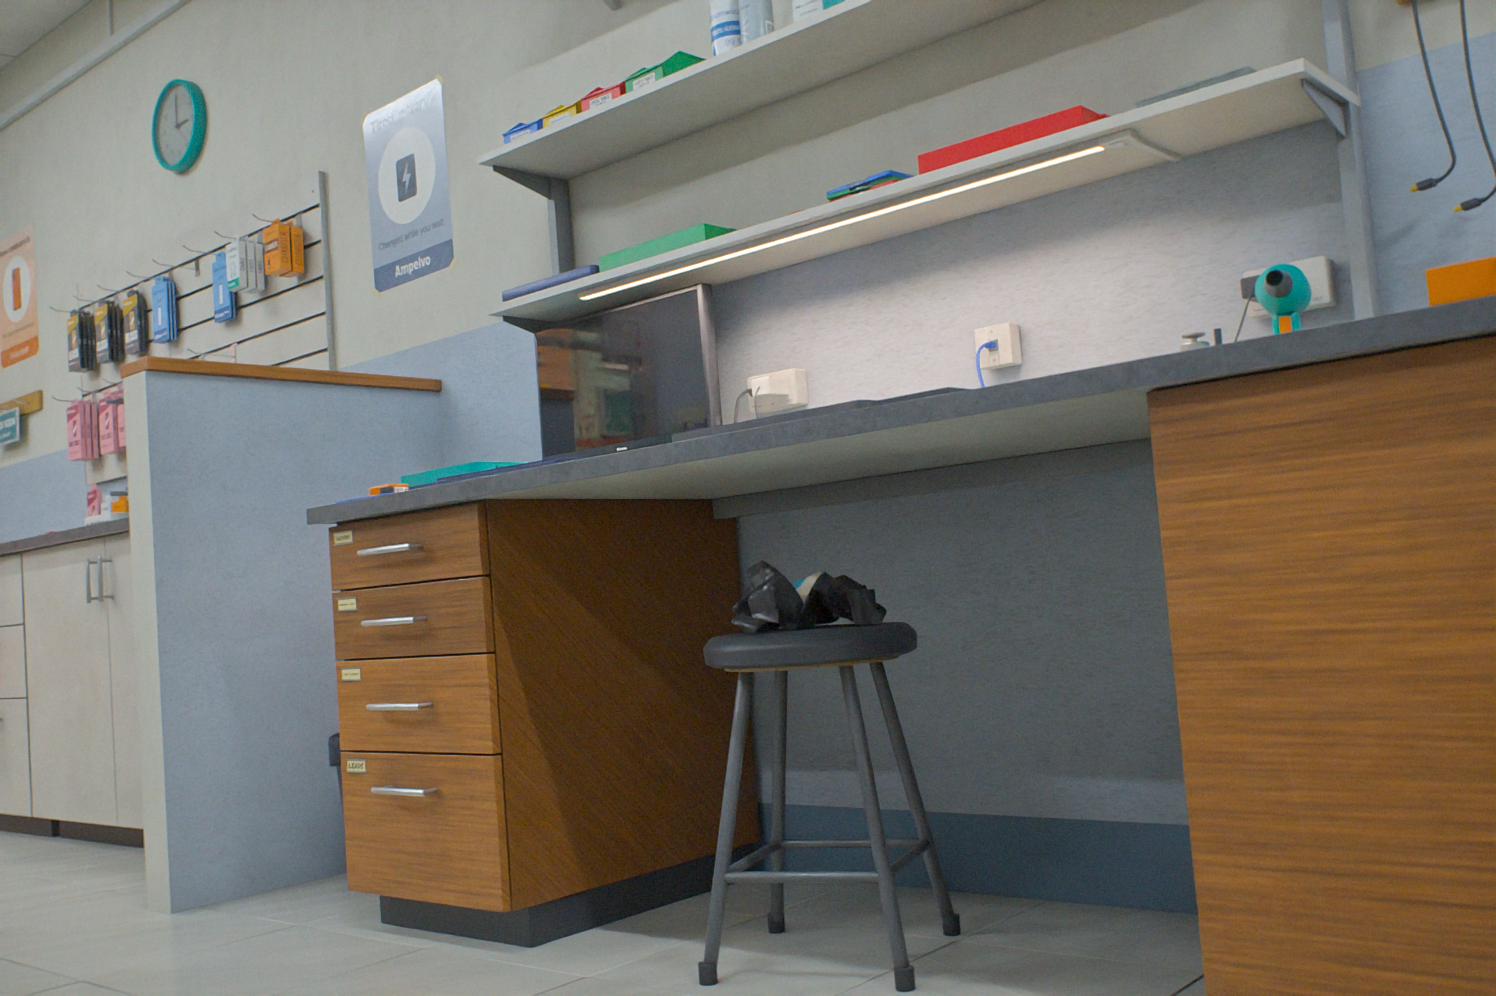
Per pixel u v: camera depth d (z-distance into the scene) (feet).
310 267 12.538
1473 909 4.331
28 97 16.500
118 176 15.149
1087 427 6.282
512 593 7.686
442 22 11.374
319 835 10.155
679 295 8.925
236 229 13.389
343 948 7.903
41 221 16.446
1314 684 4.650
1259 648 4.771
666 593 8.601
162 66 14.501
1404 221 6.529
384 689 8.131
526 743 7.650
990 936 7.075
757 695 9.137
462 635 7.652
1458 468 4.363
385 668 8.125
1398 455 4.479
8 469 17.054
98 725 12.378
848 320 8.657
